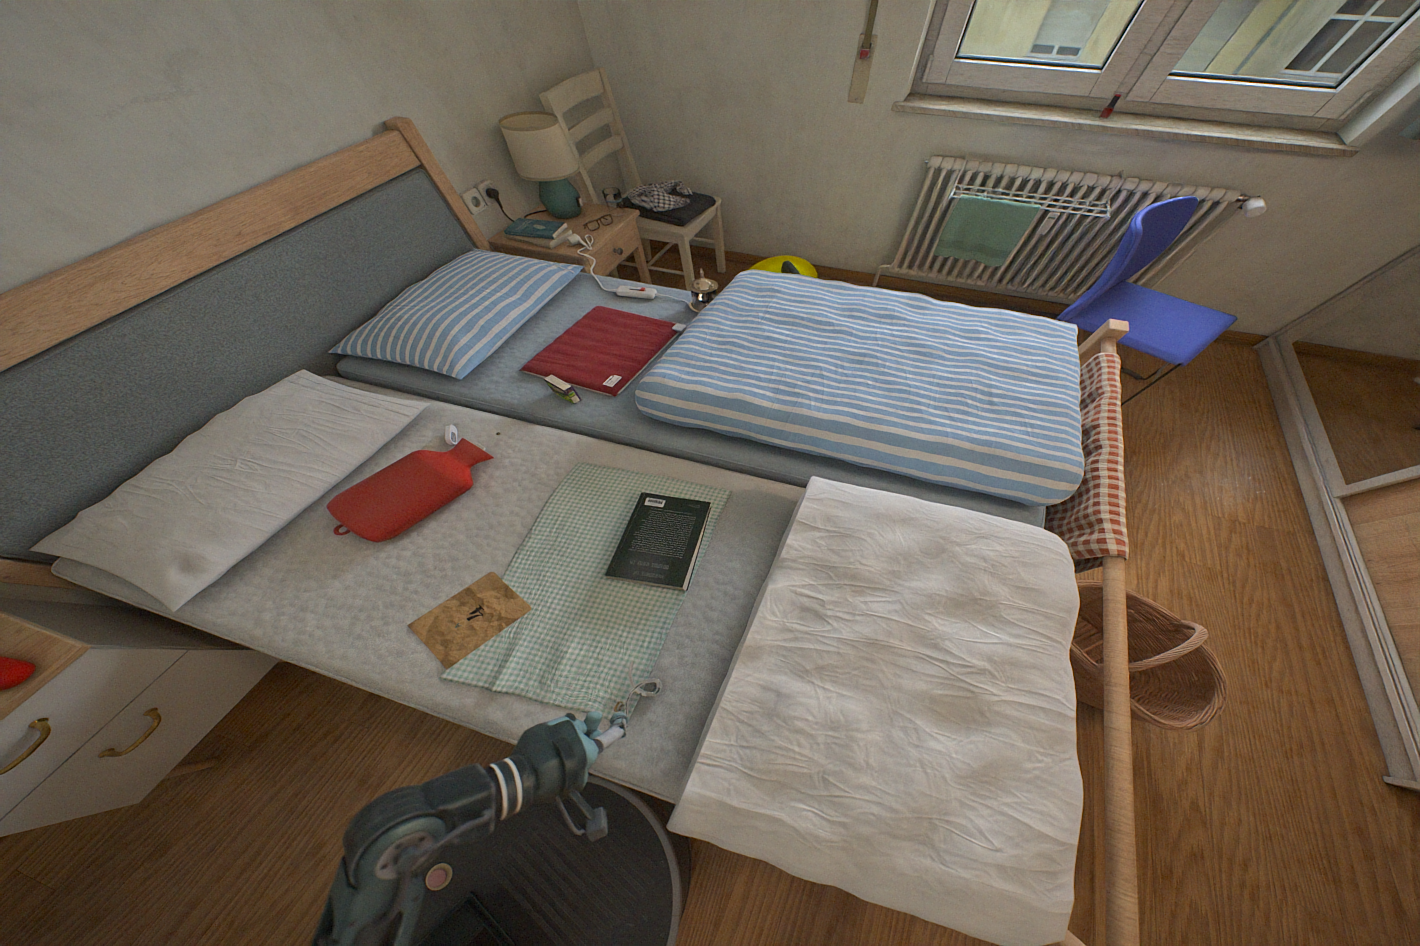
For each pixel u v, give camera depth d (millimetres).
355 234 1243
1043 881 517
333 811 1122
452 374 1206
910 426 969
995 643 651
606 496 1038
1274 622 1396
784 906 1025
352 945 348
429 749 1198
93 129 845
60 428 906
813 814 547
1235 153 1535
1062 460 915
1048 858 524
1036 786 562
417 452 1044
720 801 557
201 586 871
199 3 899
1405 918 1016
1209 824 1112
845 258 2341
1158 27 1397
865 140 1813
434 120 1373
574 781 463
